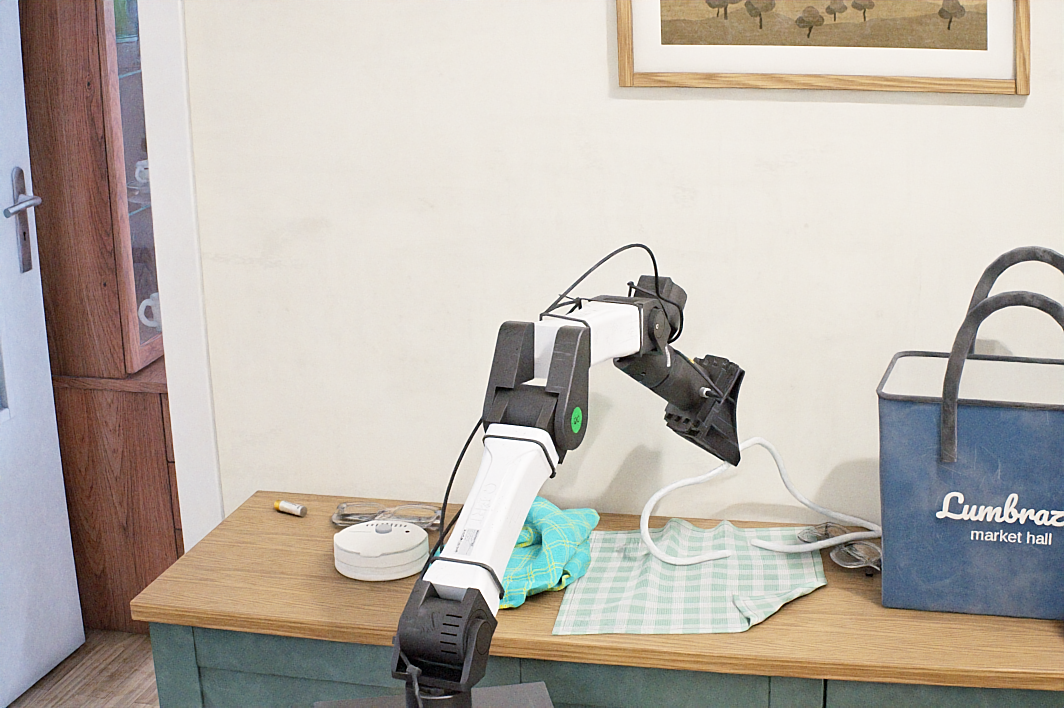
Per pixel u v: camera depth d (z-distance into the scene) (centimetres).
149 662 392.6
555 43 223.2
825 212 220.4
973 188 214.7
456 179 231.5
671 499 236.2
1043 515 193.9
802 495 229.8
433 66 228.1
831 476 229.7
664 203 225.4
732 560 219.6
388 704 181.2
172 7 233.2
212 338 247.0
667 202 225.3
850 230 220.2
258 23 232.5
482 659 169.6
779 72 216.3
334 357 243.0
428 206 233.5
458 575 171.6
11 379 367.9
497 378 185.1
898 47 211.6
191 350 246.6
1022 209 213.8
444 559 173.2
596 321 192.8
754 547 223.2
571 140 226.2
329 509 241.6
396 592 214.1
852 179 218.4
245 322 245.0
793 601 207.1
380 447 245.0
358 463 246.5
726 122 220.5
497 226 231.9
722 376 213.0
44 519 383.3
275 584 217.4
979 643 193.3
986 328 219.1
